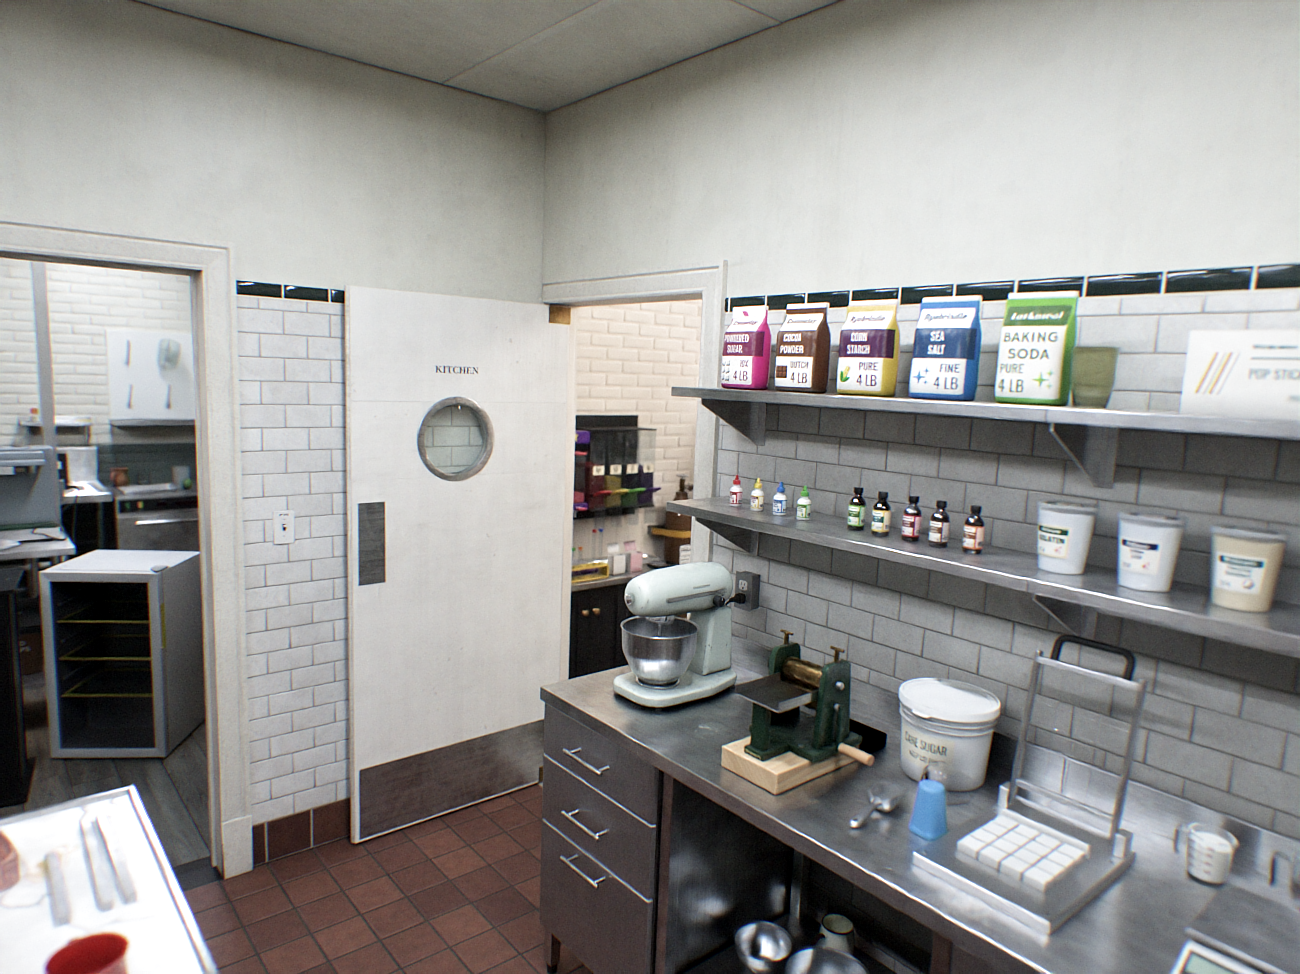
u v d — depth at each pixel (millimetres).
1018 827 1651
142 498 5549
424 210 3074
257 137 2690
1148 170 1707
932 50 2054
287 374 2844
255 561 2859
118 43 2426
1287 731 1585
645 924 2102
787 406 2474
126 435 5964
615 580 4097
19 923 1337
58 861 1501
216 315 2668
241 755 2903
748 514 2322
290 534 2915
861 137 2224
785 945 2250
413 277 3081
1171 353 1696
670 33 2510
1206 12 1615
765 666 2539
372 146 2924
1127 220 1743
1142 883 1548
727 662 2462
